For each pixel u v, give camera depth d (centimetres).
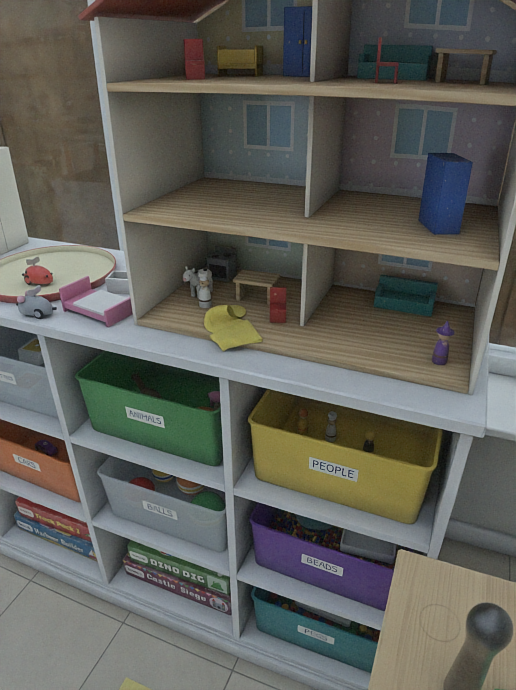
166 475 133.3
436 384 77.3
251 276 100.2
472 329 91.0
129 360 123.4
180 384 128.7
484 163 86.2
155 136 88.7
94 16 71.0
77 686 121.9
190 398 123.6
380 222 79.8
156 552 133.6
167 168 94.3
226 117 99.7
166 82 72.7
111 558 138.5
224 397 88.2
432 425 73.1
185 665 126.8
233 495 100.0
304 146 96.6
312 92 64.2
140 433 107.0
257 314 96.2
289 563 109.2
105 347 91.5
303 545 103.9
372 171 94.1
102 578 139.1
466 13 76.9
